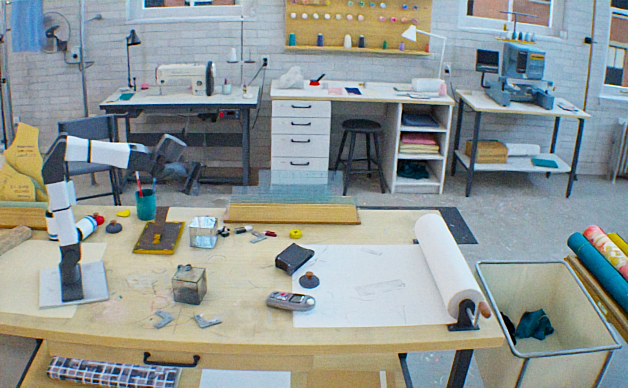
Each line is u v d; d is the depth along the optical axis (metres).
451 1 4.392
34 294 1.486
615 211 4.290
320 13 4.362
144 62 4.497
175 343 1.364
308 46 4.432
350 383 2.008
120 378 2.014
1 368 2.315
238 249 1.814
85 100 4.142
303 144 4.260
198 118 4.722
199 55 4.502
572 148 4.975
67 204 1.435
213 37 4.446
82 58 3.994
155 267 1.684
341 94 4.176
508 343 1.675
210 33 4.431
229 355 1.430
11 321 1.352
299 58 4.554
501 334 1.415
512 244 3.743
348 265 1.745
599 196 4.584
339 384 2.002
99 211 2.021
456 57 4.592
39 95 4.546
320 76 4.407
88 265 1.647
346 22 4.400
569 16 4.448
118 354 1.422
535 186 4.745
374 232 1.955
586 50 4.579
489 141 4.642
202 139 4.563
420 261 1.776
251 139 4.821
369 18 4.392
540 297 2.231
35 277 1.570
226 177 4.538
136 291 1.555
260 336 1.402
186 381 2.105
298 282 1.647
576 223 4.065
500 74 4.663
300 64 4.575
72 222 1.463
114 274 1.629
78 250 1.486
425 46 4.448
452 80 4.675
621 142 4.717
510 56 4.373
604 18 4.451
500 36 4.339
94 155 1.415
